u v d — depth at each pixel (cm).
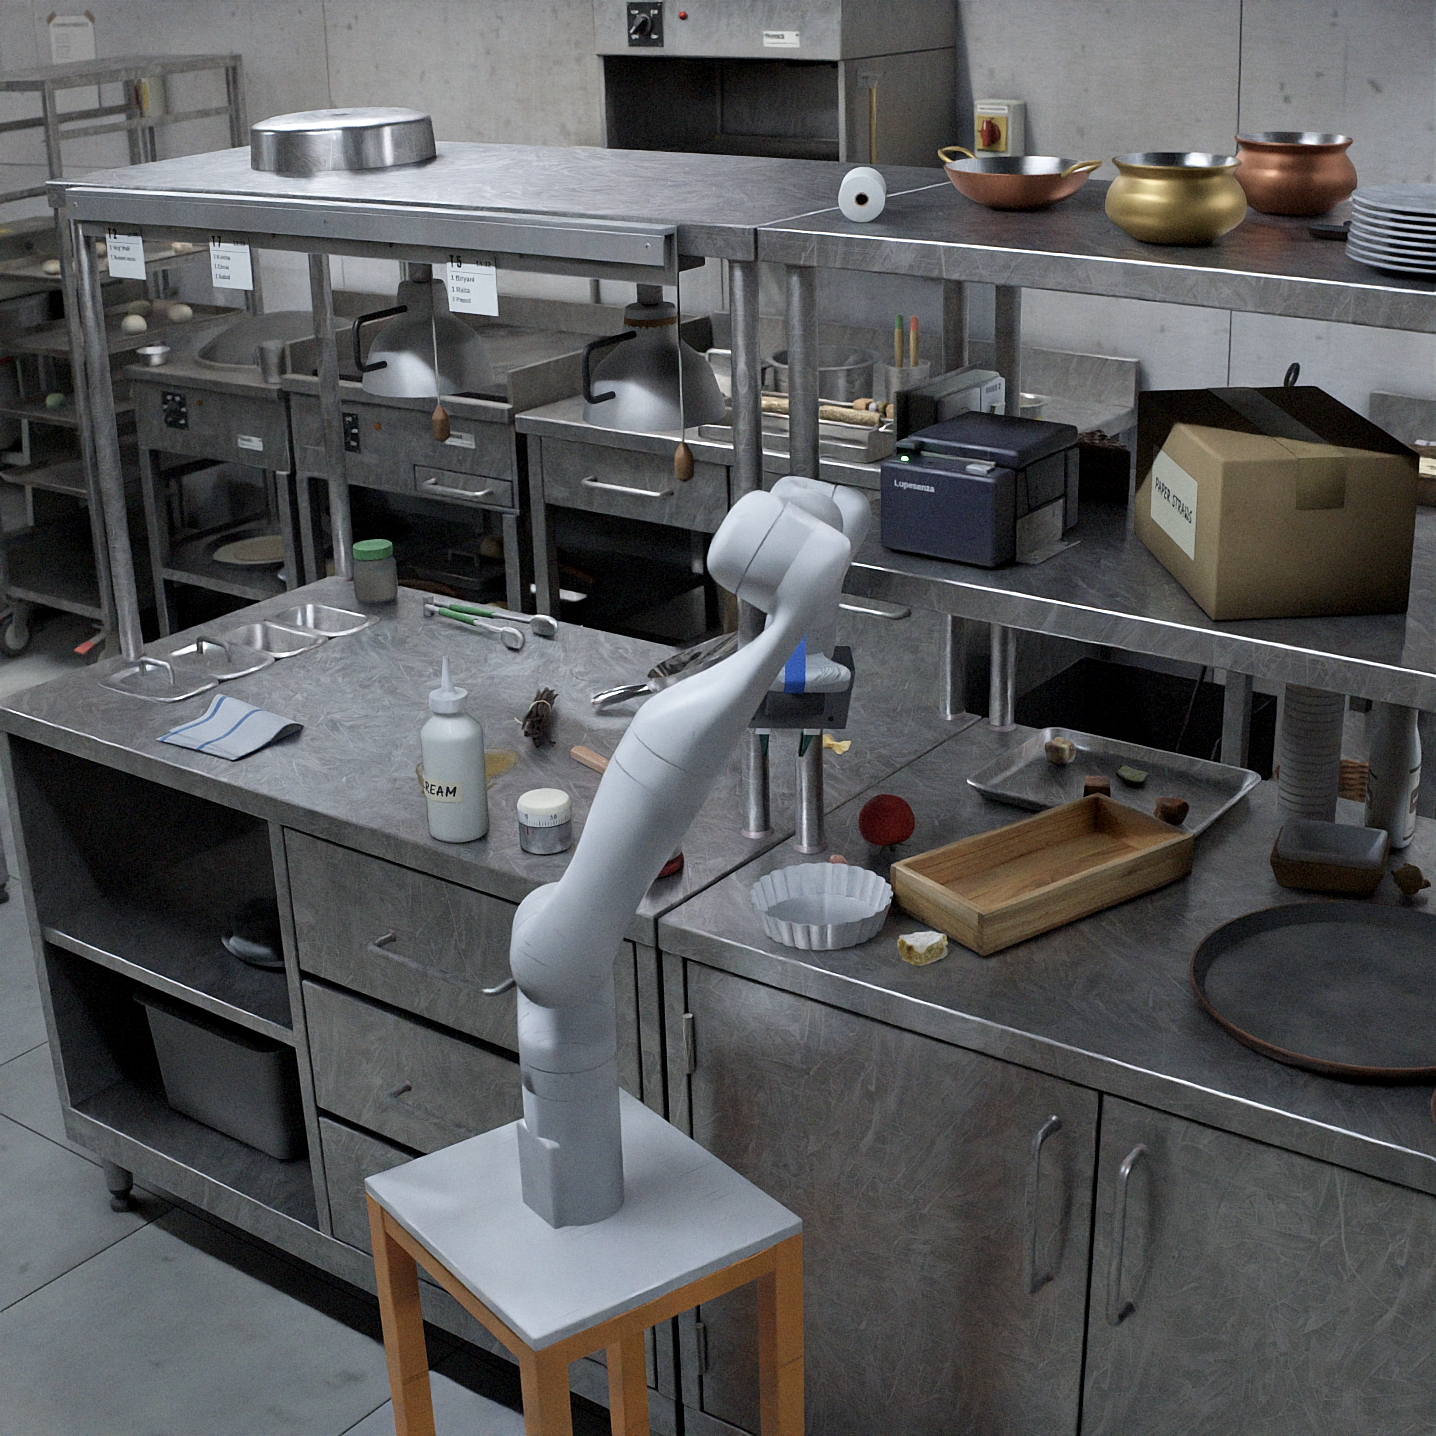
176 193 269.1
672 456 426.8
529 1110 202.5
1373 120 391.3
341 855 259.6
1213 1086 193.7
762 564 180.1
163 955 300.3
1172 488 215.0
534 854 245.5
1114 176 427.7
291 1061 301.0
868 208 218.2
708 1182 211.3
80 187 281.5
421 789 264.1
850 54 409.0
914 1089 215.6
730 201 236.7
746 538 180.0
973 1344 222.1
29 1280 311.0
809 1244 232.2
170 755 276.9
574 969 193.0
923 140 436.1
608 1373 241.8
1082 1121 203.9
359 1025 268.5
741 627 238.9
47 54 616.9
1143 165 198.0
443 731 244.2
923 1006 210.7
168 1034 311.8
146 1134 313.7
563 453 446.1
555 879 239.1
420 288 274.6
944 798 256.5
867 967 217.7
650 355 253.5
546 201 241.6
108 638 546.8
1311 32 392.8
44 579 570.8
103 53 601.5
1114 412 435.5
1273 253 197.2
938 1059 212.4
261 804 265.5
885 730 277.3
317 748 277.7
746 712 185.9
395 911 256.7
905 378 425.0
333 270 572.1
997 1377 221.5
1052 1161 207.7
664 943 229.9
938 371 464.7
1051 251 199.6
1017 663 427.4
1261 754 407.3
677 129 466.9
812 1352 237.5
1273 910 221.7
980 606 217.0
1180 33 408.8
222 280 269.8
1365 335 406.4
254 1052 296.7
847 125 413.0
